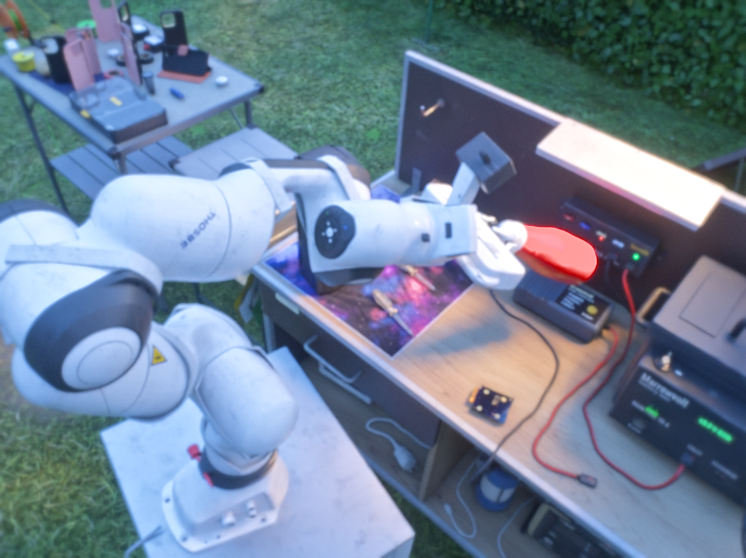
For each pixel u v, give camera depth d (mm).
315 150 1089
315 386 1597
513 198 1312
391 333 1176
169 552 986
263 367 811
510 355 1154
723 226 1022
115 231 543
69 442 1762
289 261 1303
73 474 1690
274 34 3775
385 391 1187
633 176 1033
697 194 999
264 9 4039
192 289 2206
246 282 1488
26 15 3809
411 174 1495
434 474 1316
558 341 1185
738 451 874
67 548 1546
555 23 3503
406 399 1146
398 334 1175
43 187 2596
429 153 1415
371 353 1140
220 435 793
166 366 678
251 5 4103
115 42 2052
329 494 1072
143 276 539
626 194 1018
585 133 1109
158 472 1084
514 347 1168
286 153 1744
